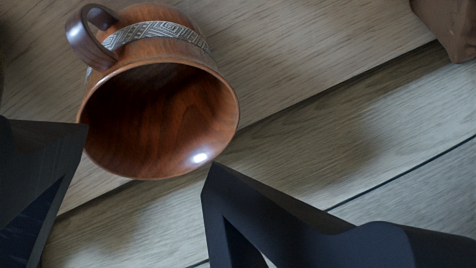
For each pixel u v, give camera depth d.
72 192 0.343
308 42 0.289
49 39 0.237
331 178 0.346
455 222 0.285
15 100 0.261
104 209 0.419
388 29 0.296
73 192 0.344
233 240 0.096
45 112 0.276
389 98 0.366
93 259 0.390
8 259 0.067
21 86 0.254
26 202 0.060
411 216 0.302
